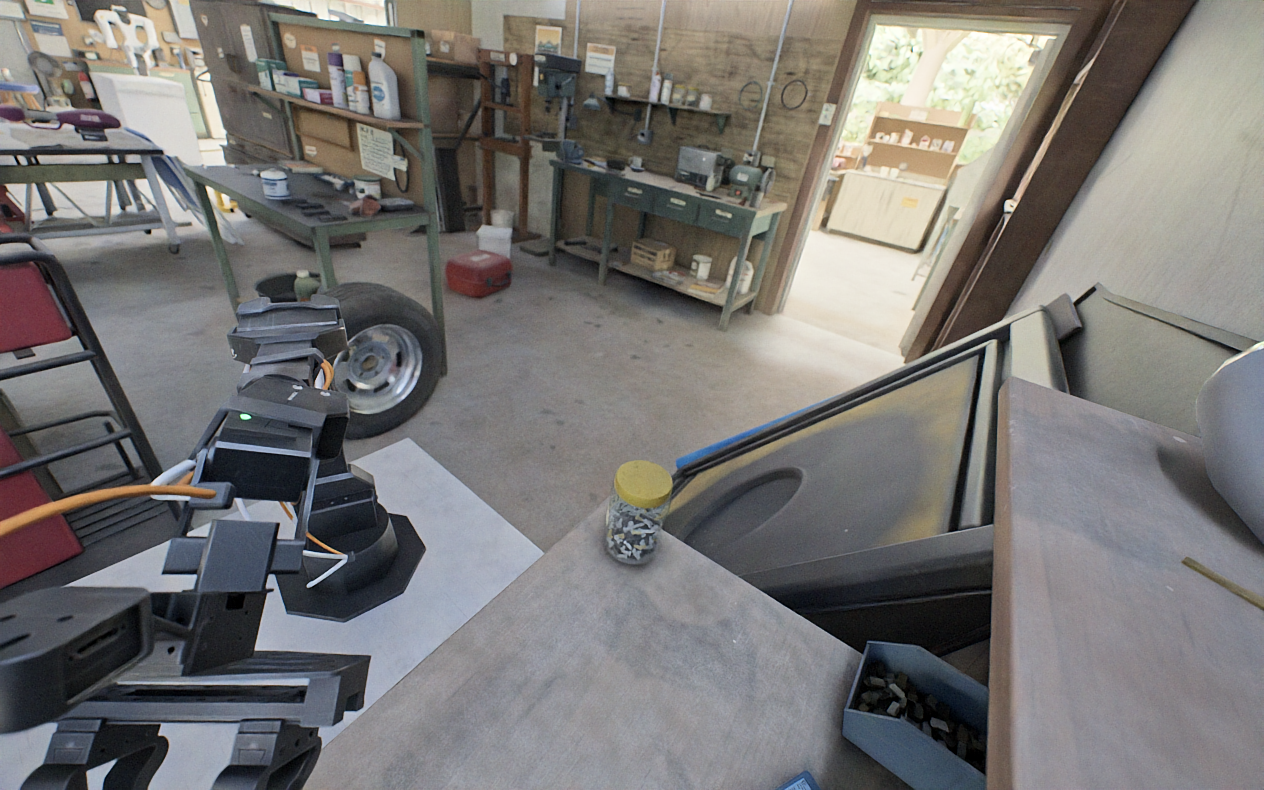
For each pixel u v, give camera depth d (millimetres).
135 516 1514
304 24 2249
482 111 4703
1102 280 1329
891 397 1342
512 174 5253
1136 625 208
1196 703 180
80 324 1161
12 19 6022
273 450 272
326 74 2335
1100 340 1005
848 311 4527
